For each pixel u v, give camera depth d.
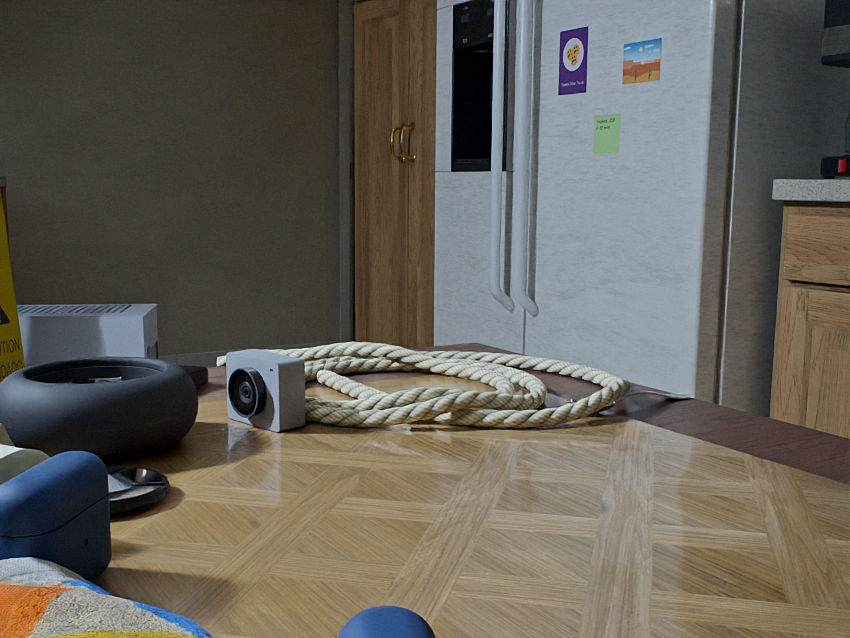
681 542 0.406
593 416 0.626
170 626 0.237
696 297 1.728
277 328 4.802
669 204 1.765
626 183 1.857
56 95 4.107
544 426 0.595
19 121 4.045
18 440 0.497
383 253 3.052
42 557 0.320
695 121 1.697
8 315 1.938
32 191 4.111
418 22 2.764
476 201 2.300
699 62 1.679
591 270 1.964
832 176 1.708
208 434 0.573
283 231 4.745
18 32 3.996
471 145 2.395
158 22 4.288
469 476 0.495
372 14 2.992
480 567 0.378
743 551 0.397
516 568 0.377
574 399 0.640
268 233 4.705
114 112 4.243
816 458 0.537
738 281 1.776
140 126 4.311
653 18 1.764
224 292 4.629
